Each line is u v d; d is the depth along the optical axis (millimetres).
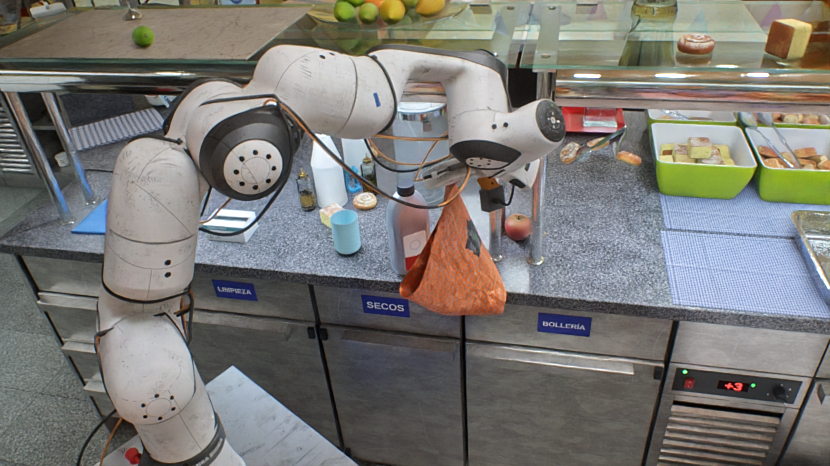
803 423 1487
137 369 756
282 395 1890
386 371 1720
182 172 730
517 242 1595
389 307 1592
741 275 1428
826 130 1739
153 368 758
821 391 1401
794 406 1479
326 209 1714
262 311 1713
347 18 1441
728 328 1394
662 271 1460
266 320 1714
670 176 1667
